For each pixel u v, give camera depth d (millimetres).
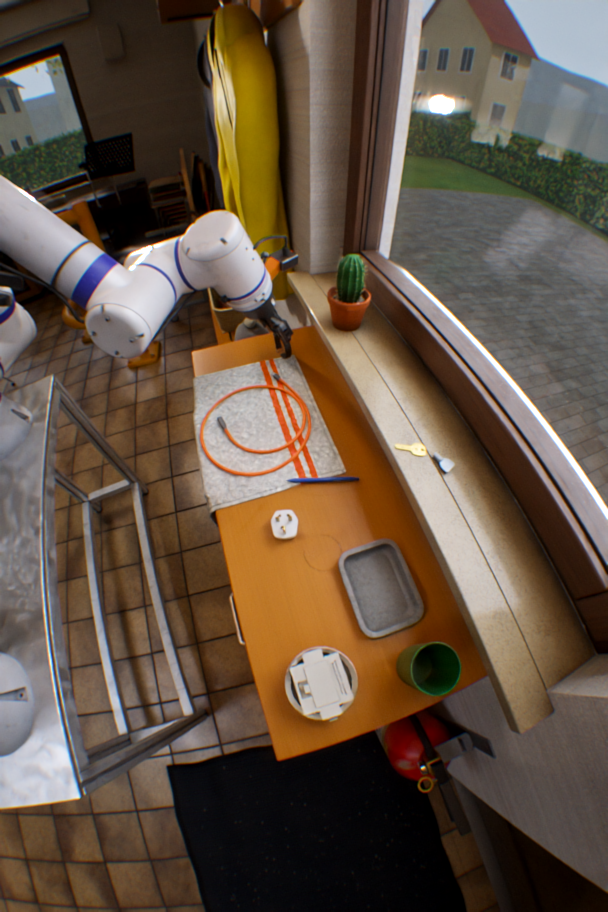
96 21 1250
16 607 497
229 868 702
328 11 313
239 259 447
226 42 419
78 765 376
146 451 1655
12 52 1160
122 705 924
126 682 1065
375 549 542
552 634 345
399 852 728
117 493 1521
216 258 424
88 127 2028
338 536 565
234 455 651
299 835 779
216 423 696
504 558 405
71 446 1684
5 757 347
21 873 566
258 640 473
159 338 2188
